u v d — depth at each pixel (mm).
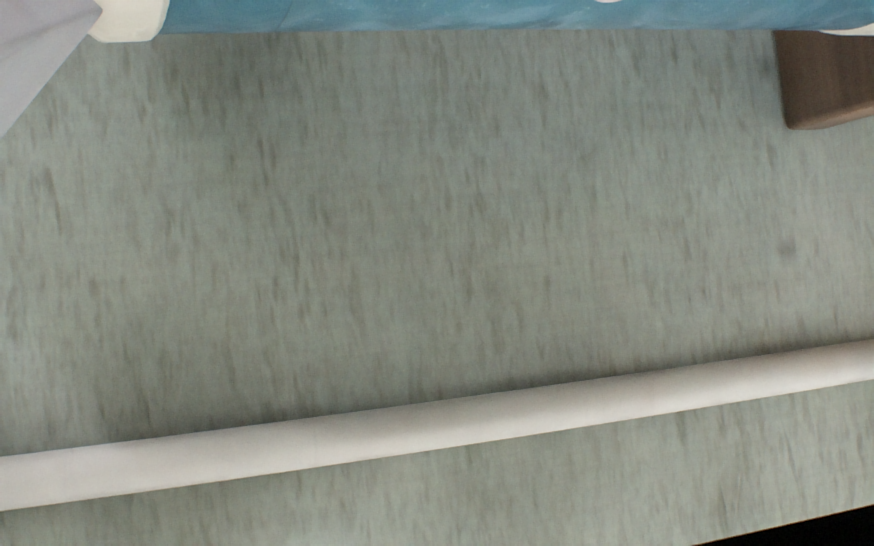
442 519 382
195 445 340
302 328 370
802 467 437
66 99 348
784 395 436
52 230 344
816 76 421
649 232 419
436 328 387
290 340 368
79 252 346
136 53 357
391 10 288
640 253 417
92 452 331
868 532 587
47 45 66
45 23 62
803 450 437
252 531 359
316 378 370
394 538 376
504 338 395
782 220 441
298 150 374
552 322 402
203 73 364
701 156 430
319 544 367
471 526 386
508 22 310
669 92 427
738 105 438
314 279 373
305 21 287
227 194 364
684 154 427
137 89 356
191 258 359
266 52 372
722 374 408
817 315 444
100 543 342
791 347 439
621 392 392
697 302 424
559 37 412
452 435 369
